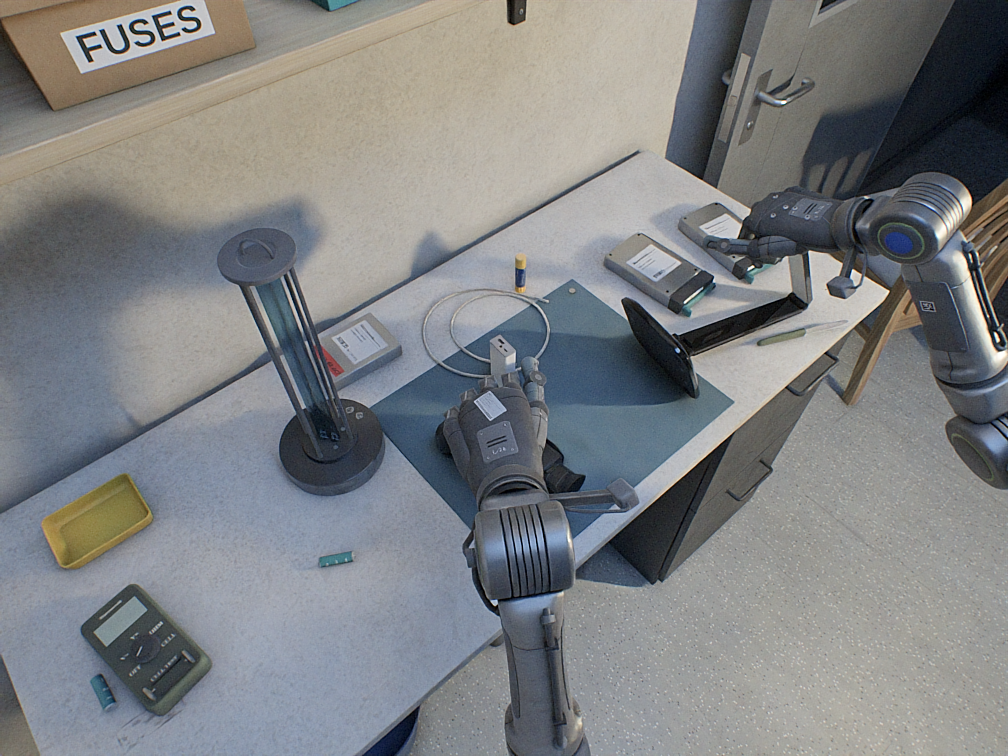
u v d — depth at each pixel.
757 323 1.203
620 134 1.511
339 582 0.948
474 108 1.175
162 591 0.940
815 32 1.502
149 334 1.017
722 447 1.292
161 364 1.065
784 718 1.666
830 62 1.643
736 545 1.943
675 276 1.284
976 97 3.245
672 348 1.002
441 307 1.271
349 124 1.026
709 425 1.110
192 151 0.890
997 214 1.669
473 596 0.937
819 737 1.641
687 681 1.718
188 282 1.007
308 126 0.982
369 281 1.266
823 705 1.685
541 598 0.554
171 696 0.831
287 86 0.923
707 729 1.651
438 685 0.875
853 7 1.548
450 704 1.685
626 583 1.875
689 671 1.733
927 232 0.692
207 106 0.627
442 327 1.241
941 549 1.936
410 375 1.173
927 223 0.689
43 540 0.986
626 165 1.543
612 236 1.394
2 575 0.954
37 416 0.976
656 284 1.271
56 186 0.807
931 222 0.689
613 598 1.849
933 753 1.623
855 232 0.773
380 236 1.214
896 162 3.018
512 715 0.644
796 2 1.372
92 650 0.892
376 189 1.140
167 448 1.082
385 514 1.012
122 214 0.879
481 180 1.300
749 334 1.231
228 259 0.735
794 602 1.842
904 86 2.085
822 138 1.906
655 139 1.618
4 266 0.823
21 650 0.892
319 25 0.683
